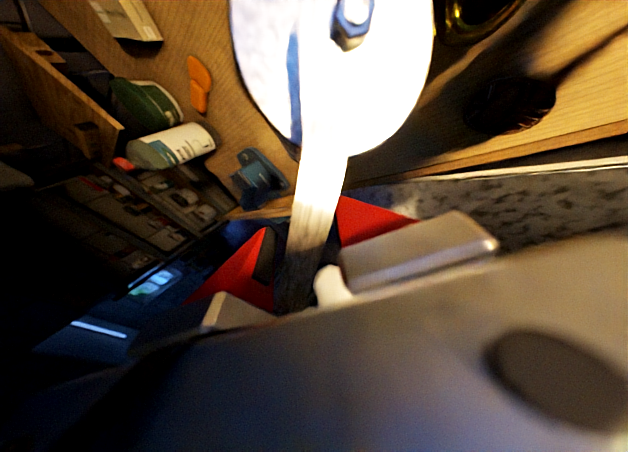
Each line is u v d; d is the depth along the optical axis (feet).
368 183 1.485
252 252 0.219
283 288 0.212
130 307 14.530
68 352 8.516
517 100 0.770
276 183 1.918
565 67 0.741
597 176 1.220
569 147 2.850
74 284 4.479
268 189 1.846
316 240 0.175
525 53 0.751
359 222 0.165
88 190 5.243
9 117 2.589
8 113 2.522
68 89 1.880
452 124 0.987
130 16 1.207
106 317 13.739
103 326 12.576
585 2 0.651
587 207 1.358
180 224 5.655
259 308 0.187
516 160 3.190
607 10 0.648
